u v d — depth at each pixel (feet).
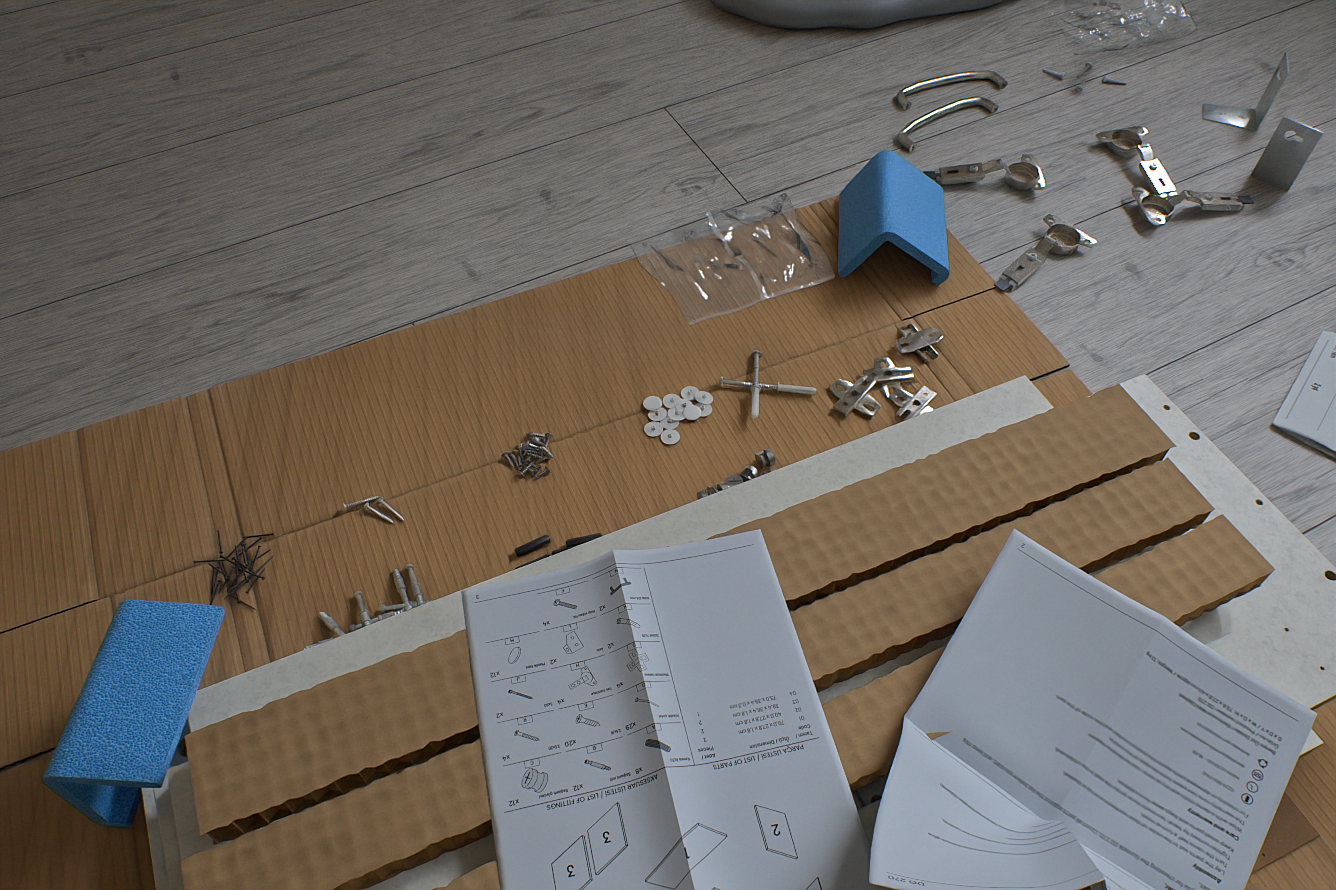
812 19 4.212
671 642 2.153
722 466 2.917
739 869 1.888
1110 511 2.363
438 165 3.750
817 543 2.311
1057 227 3.507
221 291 3.360
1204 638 2.326
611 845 1.914
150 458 2.931
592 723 2.055
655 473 2.902
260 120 3.912
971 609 2.141
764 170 3.734
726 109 3.955
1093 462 2.447
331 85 4.048
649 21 4.325
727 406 3.049
